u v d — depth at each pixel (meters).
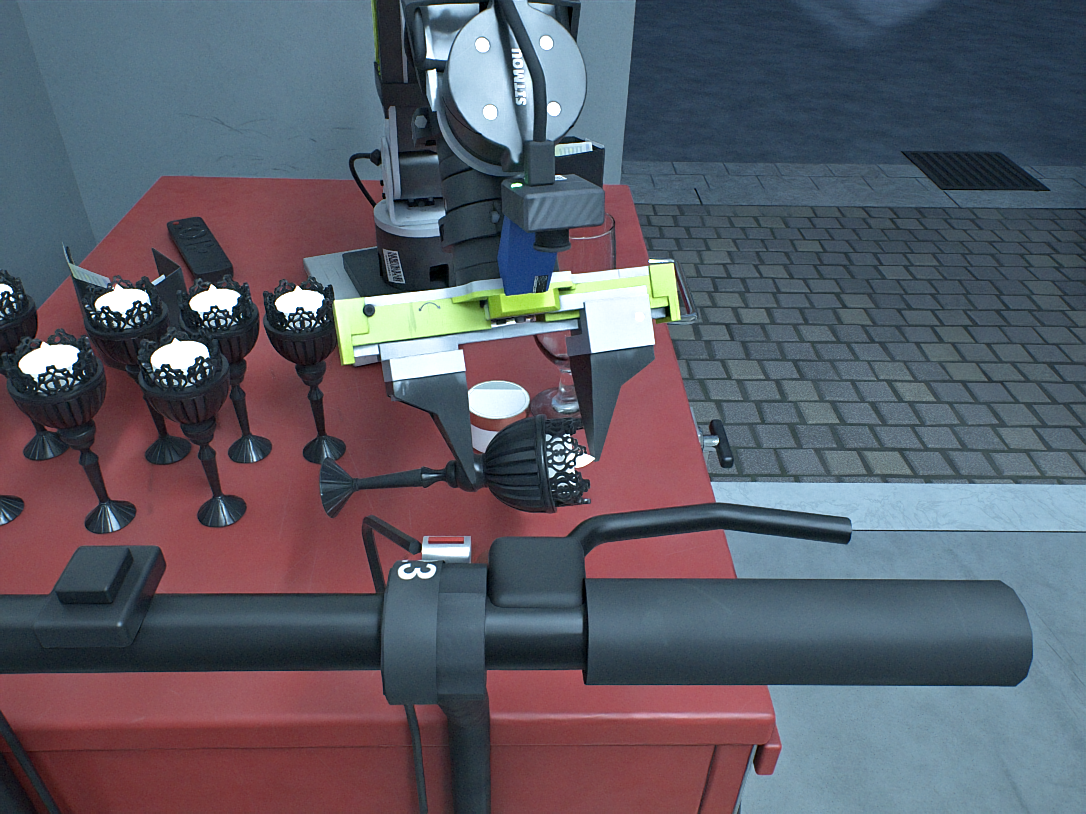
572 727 0.495
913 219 3.147
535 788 0.543
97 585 0.223
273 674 0.511
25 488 0.637
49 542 0.594
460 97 0.357
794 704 1.457
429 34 0.385
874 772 1.361
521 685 0.509
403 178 0.762
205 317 0.578
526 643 0.237
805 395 2.210
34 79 1.204
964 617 0.239
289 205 1.071
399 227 0.800
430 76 0.386
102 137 1.276
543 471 0.435
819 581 0.249
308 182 1.134
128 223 1.014
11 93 1.150
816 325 2.512
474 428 0.673
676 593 0.241
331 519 0.618
